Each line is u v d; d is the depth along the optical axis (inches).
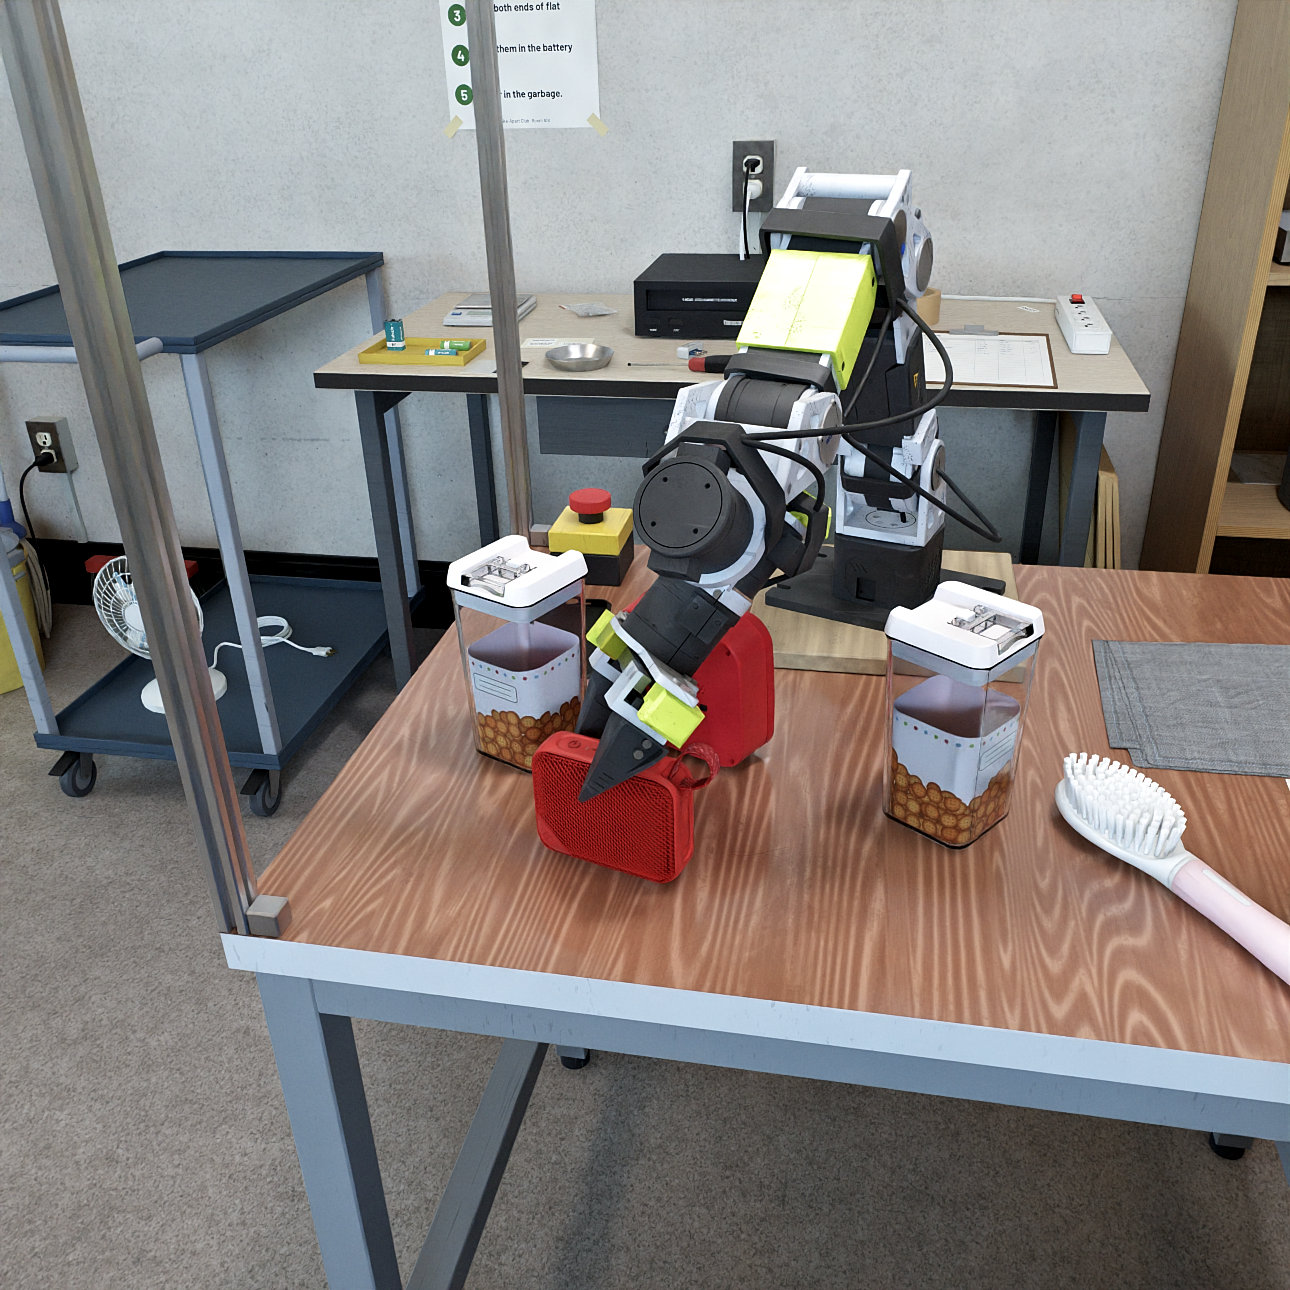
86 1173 55.87
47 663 101.52
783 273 29.96
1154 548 85.79
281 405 98.97
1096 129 78.19
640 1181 54.64
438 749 35.25
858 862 30.01
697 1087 59.35
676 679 26.04
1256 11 69.03
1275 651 38.56
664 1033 27.52
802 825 31.45
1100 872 29.40
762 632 32.25
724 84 81.33
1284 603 42.20
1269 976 26.11
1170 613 41.76
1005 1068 25.99
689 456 25.58
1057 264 82.37
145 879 75.19
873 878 29.44
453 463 98.30
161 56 87.90
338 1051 30.91
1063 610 42.20
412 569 99.33
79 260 21.16
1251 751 33.63
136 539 23.75
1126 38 75.56
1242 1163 54.59
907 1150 55.72
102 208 21.35
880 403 36.09
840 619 40.40
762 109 81.57
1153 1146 55.53
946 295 83.84
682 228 86.19
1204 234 77.52
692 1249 51.55
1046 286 83.16
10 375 102.75
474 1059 61.36
